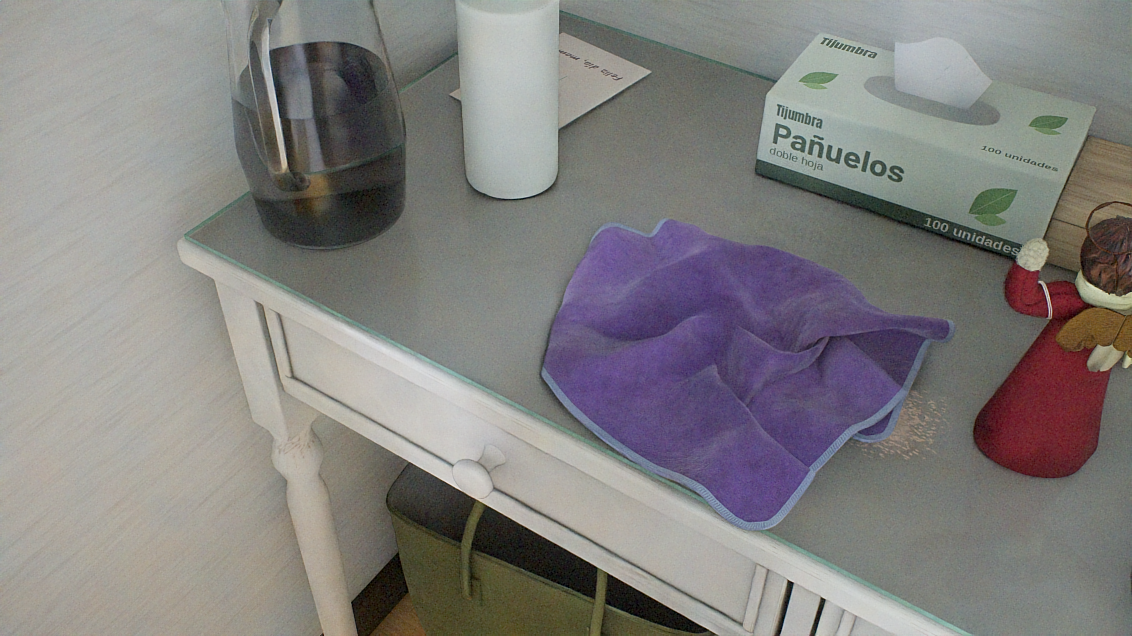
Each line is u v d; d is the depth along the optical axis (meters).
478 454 0.766
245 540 1.090
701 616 0.723
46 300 0.769
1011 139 0.766
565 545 0.778
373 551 1.330
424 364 0.704
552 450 0.669
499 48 0.741
